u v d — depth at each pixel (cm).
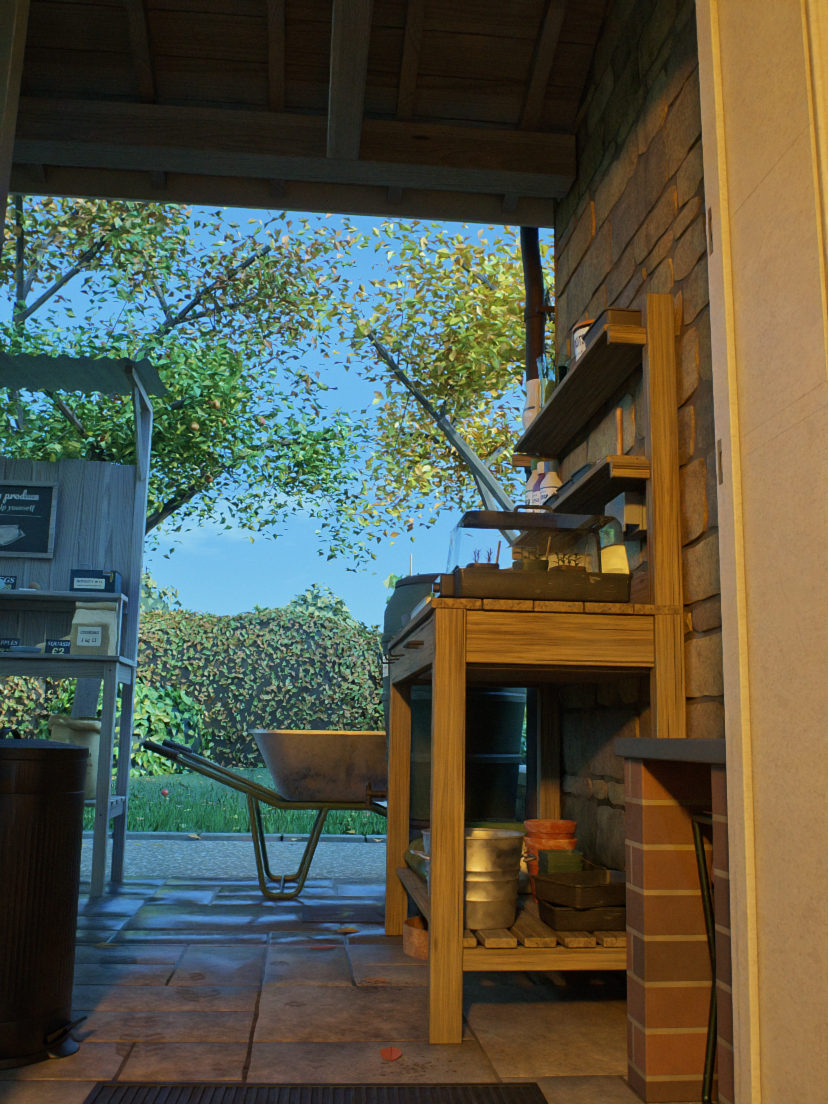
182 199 350.0
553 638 213.1
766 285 122.6
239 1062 182.3
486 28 305.6
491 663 212.9
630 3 273.1
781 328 118.3
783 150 118.9
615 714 265.2
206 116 313.1
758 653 121.4
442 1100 163.4
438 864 201.7
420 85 322.4
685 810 174.0
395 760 310.6
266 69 316.5
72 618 413.6
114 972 247.5
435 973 198.0
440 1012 196.8
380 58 313.9
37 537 417.2
